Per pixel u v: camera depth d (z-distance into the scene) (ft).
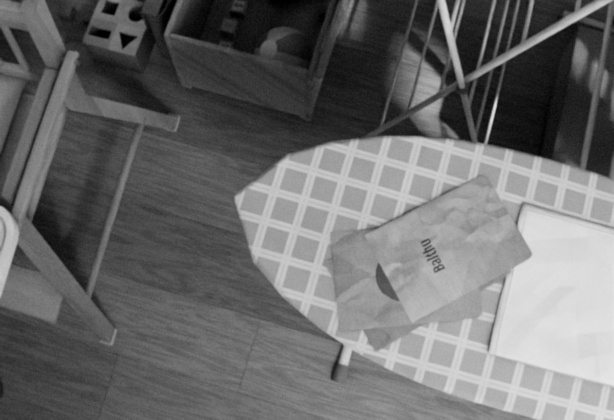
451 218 3.846
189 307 6.701
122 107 5.837
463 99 4.987
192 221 6.862
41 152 4.475
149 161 6.976
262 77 6.367
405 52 7.215
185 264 6.780
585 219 3.861
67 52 4.610
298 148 7.009
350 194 3.881
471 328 3.743
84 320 6.124
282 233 3.837
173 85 7.132
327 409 6.524
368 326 3.735
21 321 6.662
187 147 7.006
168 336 6.646
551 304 3.757
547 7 7.335
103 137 7.023
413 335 3.735
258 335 6.655
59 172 6.950
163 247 6.811
